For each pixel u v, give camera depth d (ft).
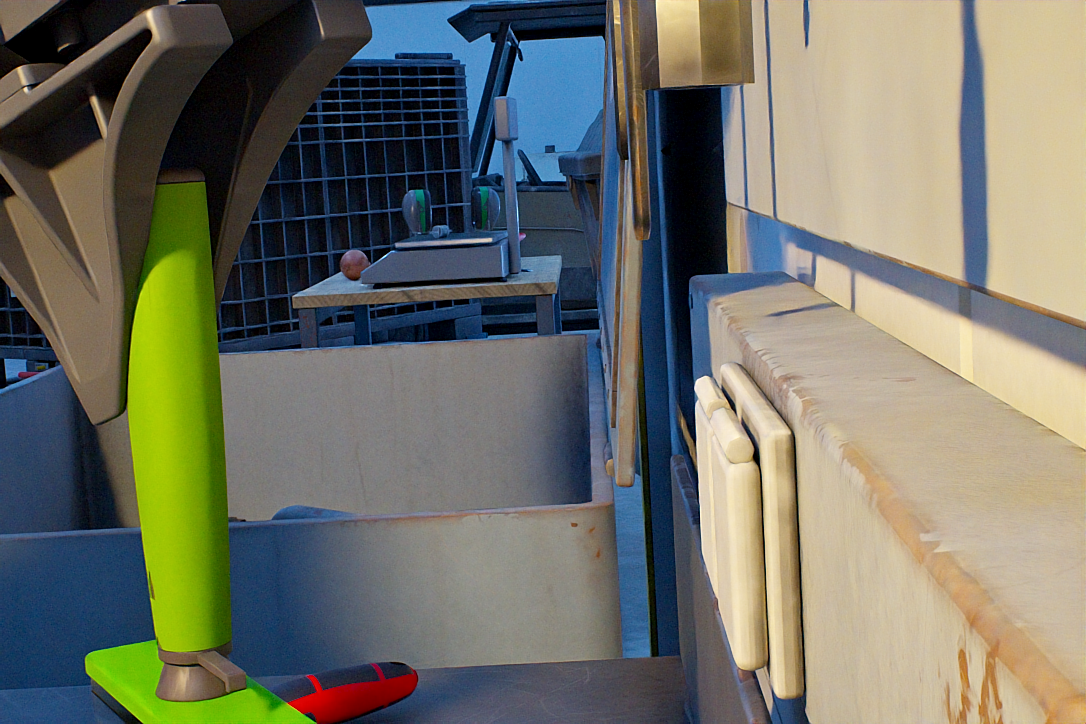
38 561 3.055
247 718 1.490
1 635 3.073
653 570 6.196
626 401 2.986
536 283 13.099
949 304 1.252
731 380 1.355
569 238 27.292
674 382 5.596
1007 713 0.552
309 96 1.528
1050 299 0.667
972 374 1.221
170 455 1.508
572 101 52.826
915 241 0.934
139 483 1.540
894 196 0.990
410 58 19.678
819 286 1.952
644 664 2.539
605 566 3.053
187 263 1.494
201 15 1.348
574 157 6.821
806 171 1.372
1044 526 0.703
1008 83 0.714
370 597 3.050
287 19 1.468
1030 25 0.674
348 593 3.050
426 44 52.709
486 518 3.029
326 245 18.667
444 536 3.034
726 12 0.677
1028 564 0.643
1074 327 0.932
